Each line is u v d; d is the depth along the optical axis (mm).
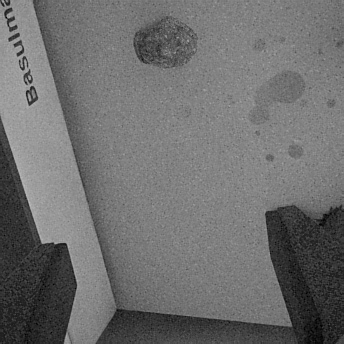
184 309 361
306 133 282
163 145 312
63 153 304
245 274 333
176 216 330
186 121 301
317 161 287
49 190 293
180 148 309
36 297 85
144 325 402
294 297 76
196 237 333
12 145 269
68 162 308
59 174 301
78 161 336
